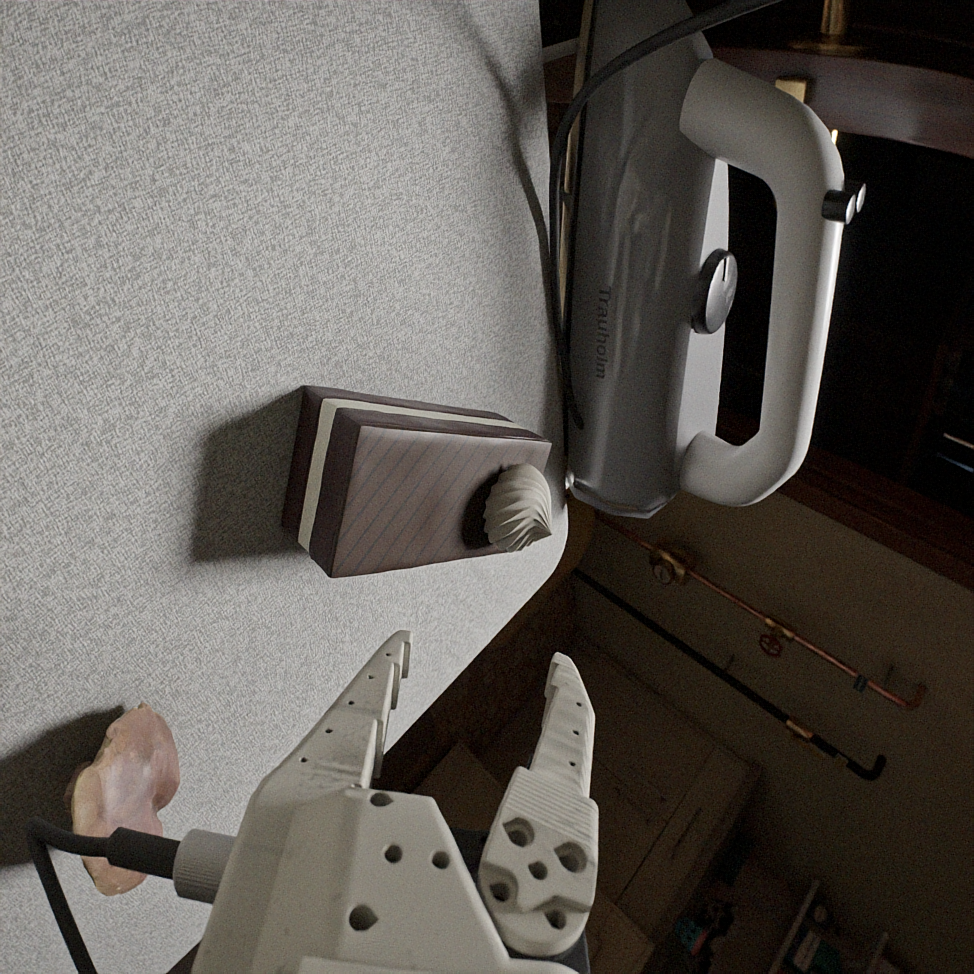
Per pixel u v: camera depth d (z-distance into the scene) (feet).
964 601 3.864
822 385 9.790
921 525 3.991
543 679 8.265
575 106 0.780
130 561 0.633
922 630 4.244
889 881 5.713
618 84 0.910
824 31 1.057
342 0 0.589
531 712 7.971
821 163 0.770
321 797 0.339
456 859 0.304
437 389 0.890
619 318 1.052
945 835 4.842
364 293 0.740
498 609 1.235
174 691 0.728
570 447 1.272
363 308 0.747
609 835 6.508
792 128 0.771
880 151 12.443
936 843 4.970
